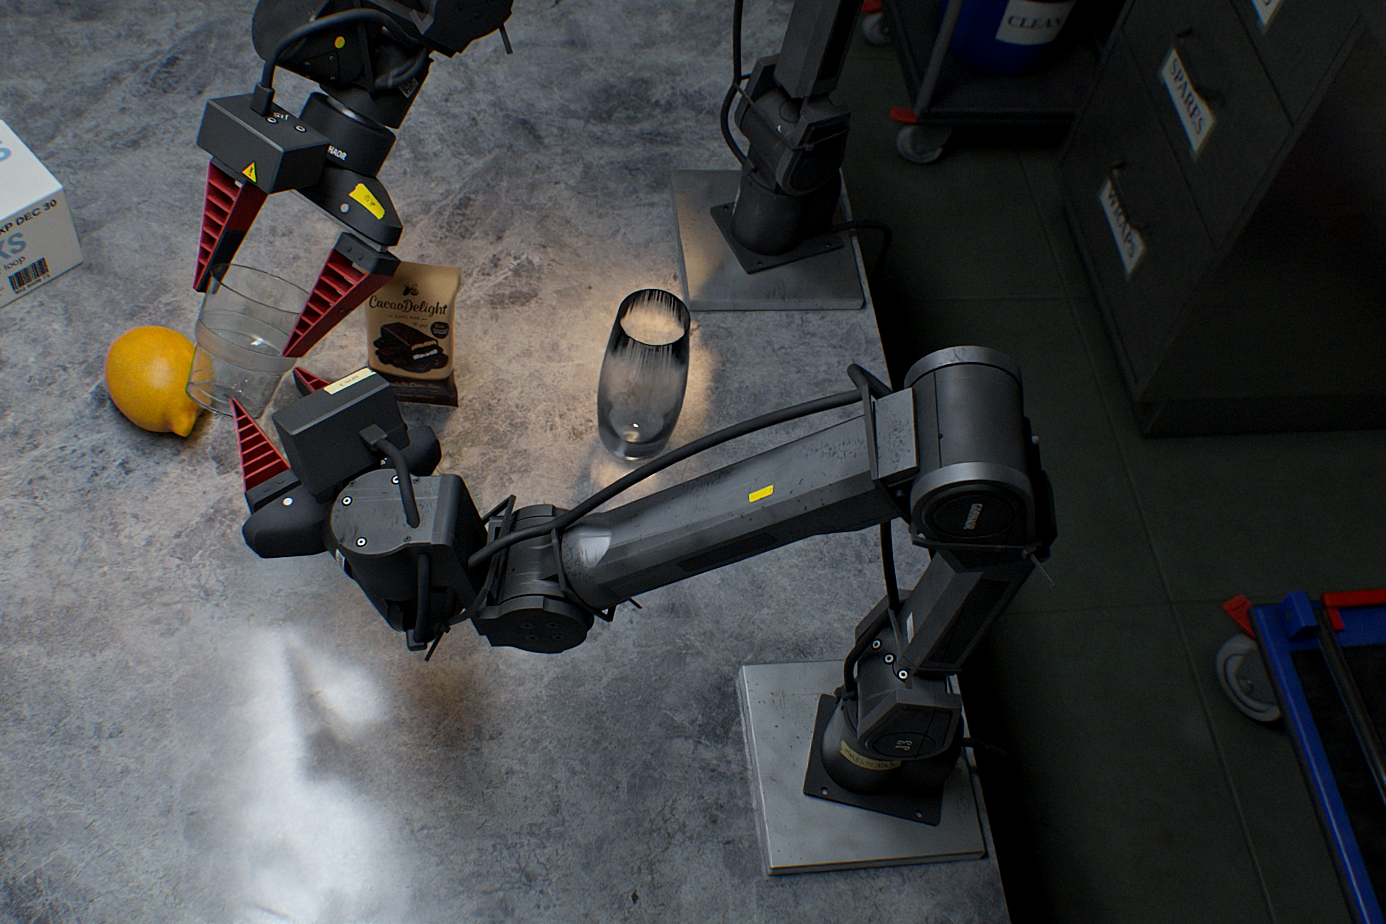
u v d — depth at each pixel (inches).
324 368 49.87
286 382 49.38
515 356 51.11
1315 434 92.28
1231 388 86.87
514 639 35.62
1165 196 82.24
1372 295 80.80
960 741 41.35
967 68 98.08
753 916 41.61
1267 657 74.97
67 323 49.58
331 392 35.34
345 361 50.13
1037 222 99.20
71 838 40.34
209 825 41.06
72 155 53.61
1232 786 78.39
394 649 44.67
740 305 53.11
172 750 42.09
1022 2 92.27
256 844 40.95
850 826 42.80
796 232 53.50
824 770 43.43
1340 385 88.19
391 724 43.37
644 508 33.99
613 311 52.69
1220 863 75.91
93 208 52.39
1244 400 88.17
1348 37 64.99
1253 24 72.60
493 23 38.24
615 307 52.80
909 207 98.46
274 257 52.17
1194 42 78.27
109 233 51.87
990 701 79.43
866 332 53.59
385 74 37.98
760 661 45.97
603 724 44.20
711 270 53.52
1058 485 87.68
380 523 33.52
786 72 48.06
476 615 35.70
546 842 42.04
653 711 44.63
